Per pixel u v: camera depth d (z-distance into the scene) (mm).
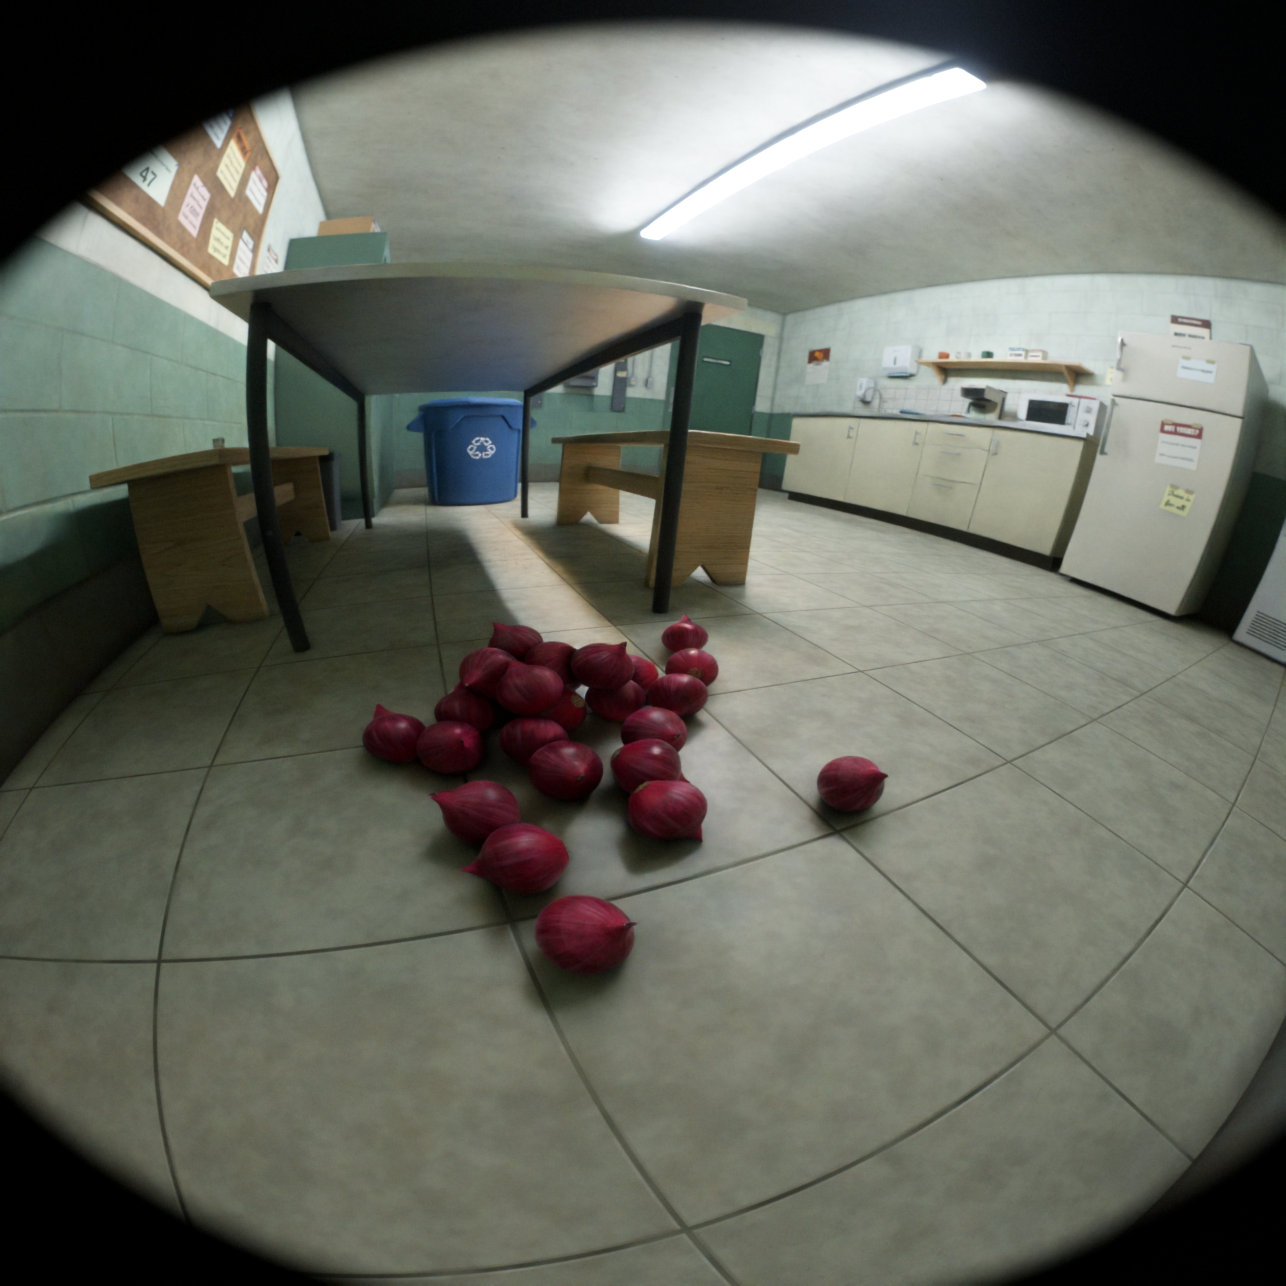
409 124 580
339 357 814
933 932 341
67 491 464
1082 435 1663
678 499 857
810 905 374
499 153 956
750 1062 237
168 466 539
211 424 1018
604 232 2022
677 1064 235
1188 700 813
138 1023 160
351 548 1479
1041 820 472
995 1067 210
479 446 2285
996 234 1332
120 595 683
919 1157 150
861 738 621
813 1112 196
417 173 1021
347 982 259
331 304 454
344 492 1987
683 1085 219
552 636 858
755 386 4203
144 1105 98
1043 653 982
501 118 659
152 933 240
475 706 537
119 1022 152
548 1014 265
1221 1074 130
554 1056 234
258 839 370
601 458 1809
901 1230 92
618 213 1735
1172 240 705
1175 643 1242
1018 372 2213
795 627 982
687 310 620
